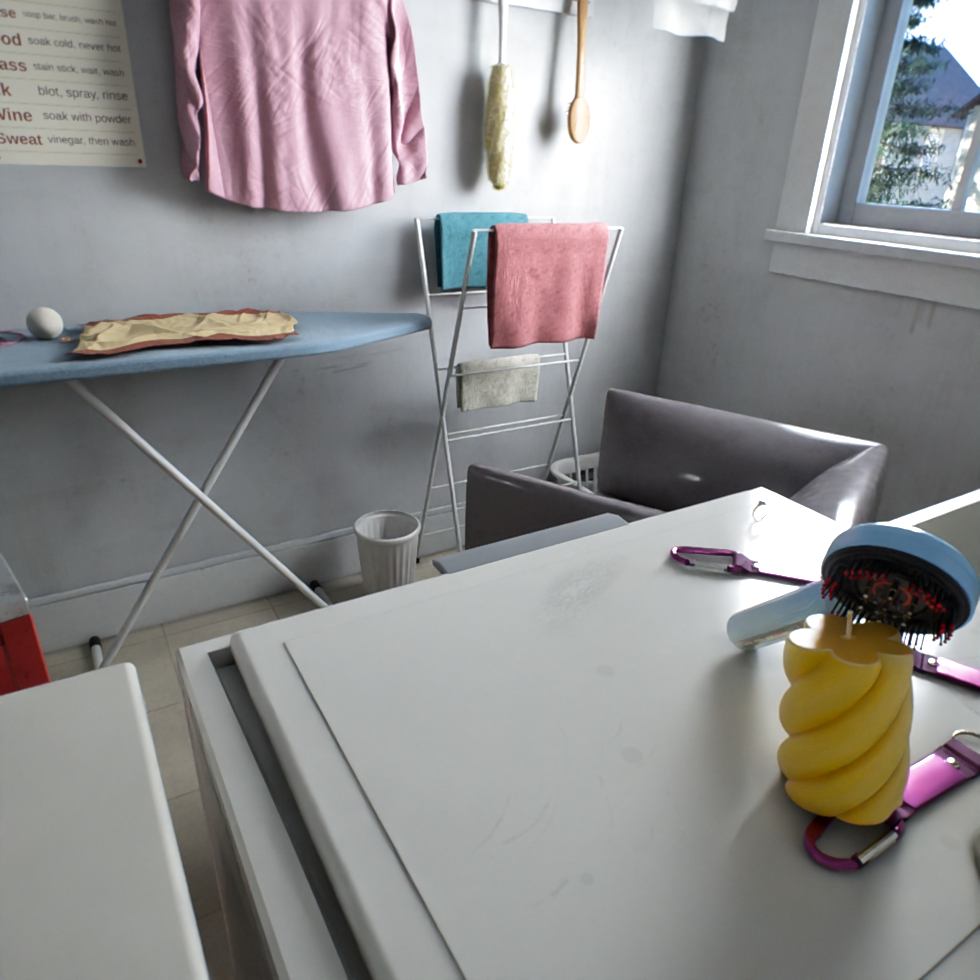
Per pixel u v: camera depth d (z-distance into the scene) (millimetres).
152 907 376
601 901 374
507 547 708
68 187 1611
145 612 2065
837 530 797
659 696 519
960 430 1879
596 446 2767
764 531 760
